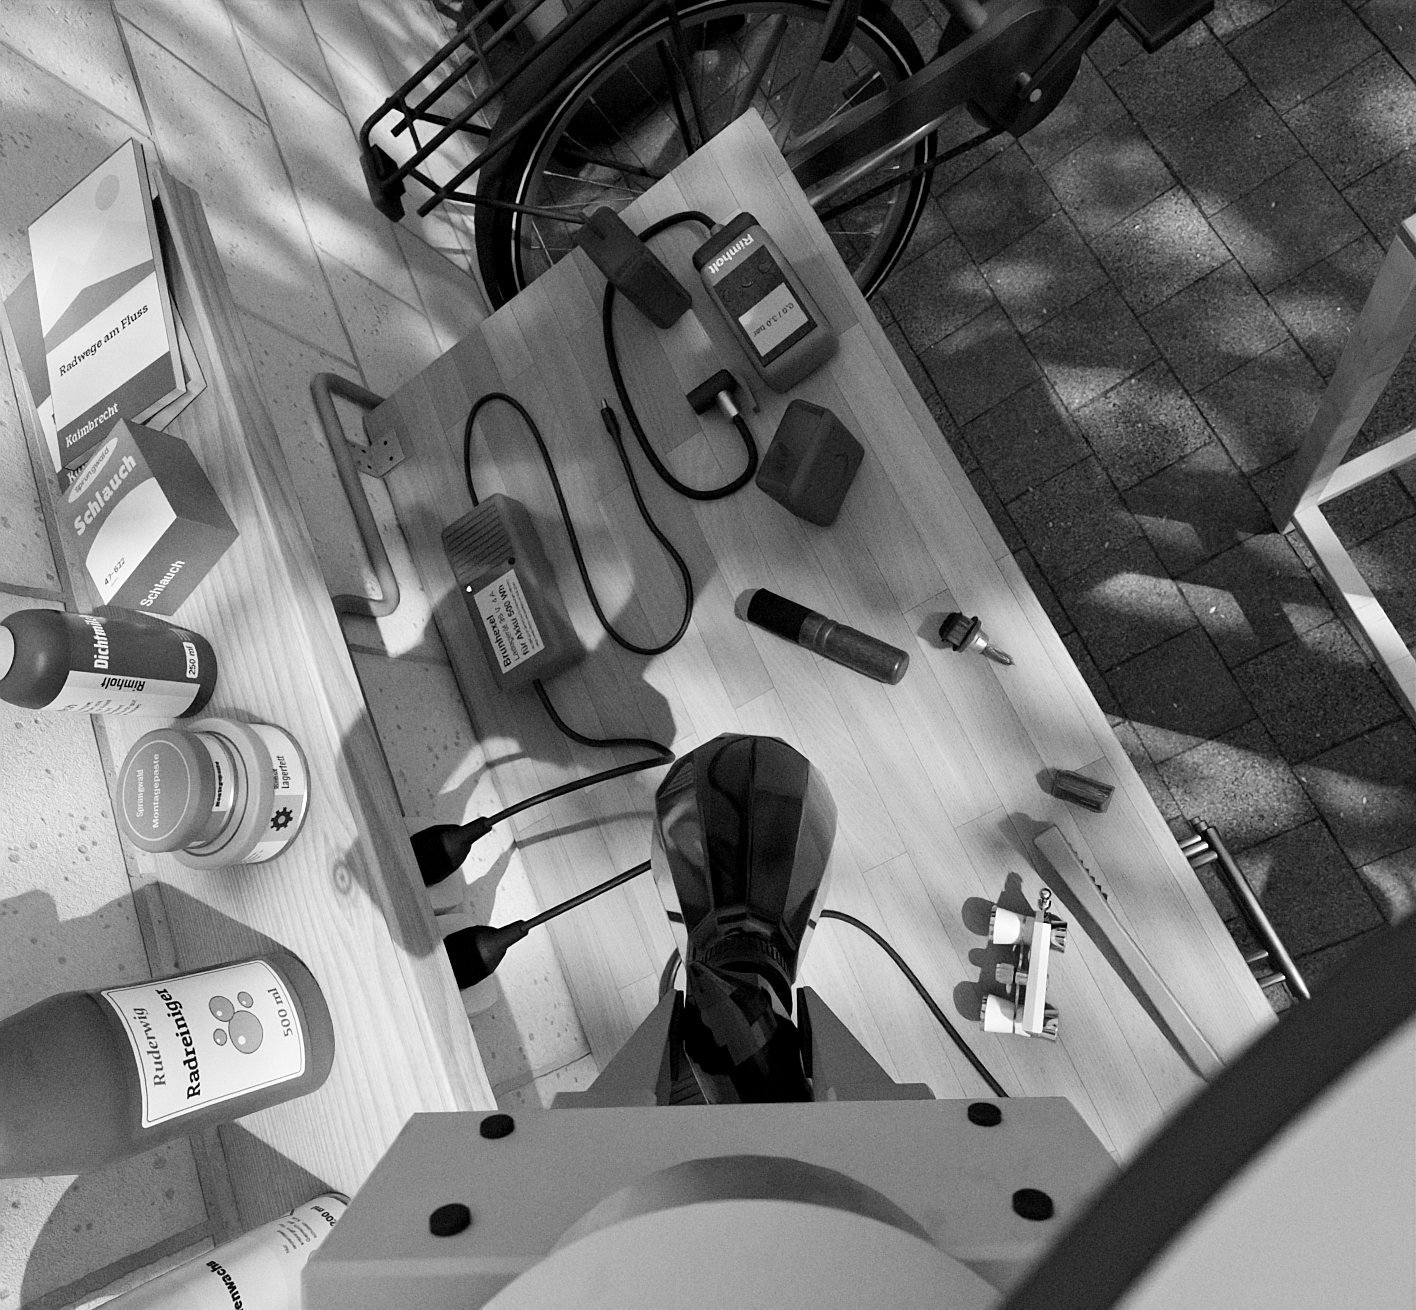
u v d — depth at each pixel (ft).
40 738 1.828
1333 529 4.547
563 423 3.031
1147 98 5.122
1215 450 4.795
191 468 1.931
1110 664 4.884
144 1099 1.333
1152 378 4.955
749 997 0.849
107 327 2.041
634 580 2.860
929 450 2.534
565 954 2.814
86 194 2.126
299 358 3.271
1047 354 5.186
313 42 4.840
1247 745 4.593
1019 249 5.314
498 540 2.884
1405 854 4.292
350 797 1.653
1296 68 4.838
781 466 2.332
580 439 2.997
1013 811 2.347
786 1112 0.576
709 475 2.796
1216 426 4.804
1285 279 4.751
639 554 2.863
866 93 5.023
